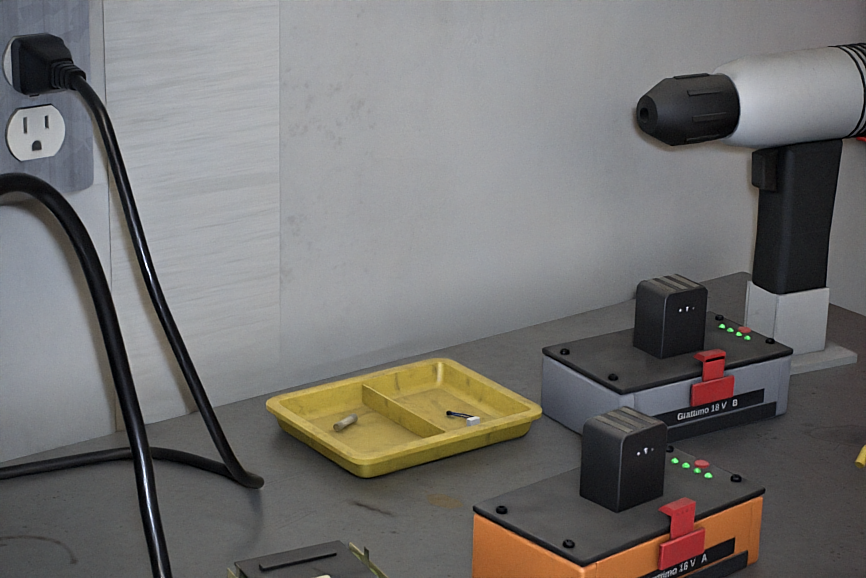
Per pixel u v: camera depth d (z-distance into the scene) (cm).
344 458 113.7
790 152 128.0
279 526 108.5
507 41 133.5
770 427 123.0
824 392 128.6
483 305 138.8
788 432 122.4
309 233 127.7
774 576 104.3
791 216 129.5
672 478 105.0
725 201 151.4
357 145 128.1
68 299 117.9
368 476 114.2
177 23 117.3
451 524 109.2
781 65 125.7
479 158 134.8
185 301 123.1
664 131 123.2
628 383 117.5
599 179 142.4
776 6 148.9
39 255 115.9
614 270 146.0
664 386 118.4
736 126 125.1
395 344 134.8
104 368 120.9
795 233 130.1
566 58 137.2
